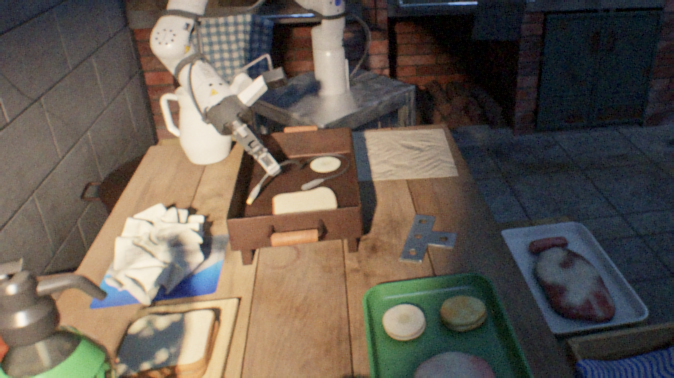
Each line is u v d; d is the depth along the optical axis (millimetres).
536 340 803
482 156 2847
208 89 1043
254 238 910
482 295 881
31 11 1612
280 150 1197
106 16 2160
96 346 522
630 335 1070
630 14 2857
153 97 2535
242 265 944
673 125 3232
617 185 2607
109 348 777
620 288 1311
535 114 3120
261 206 1032
